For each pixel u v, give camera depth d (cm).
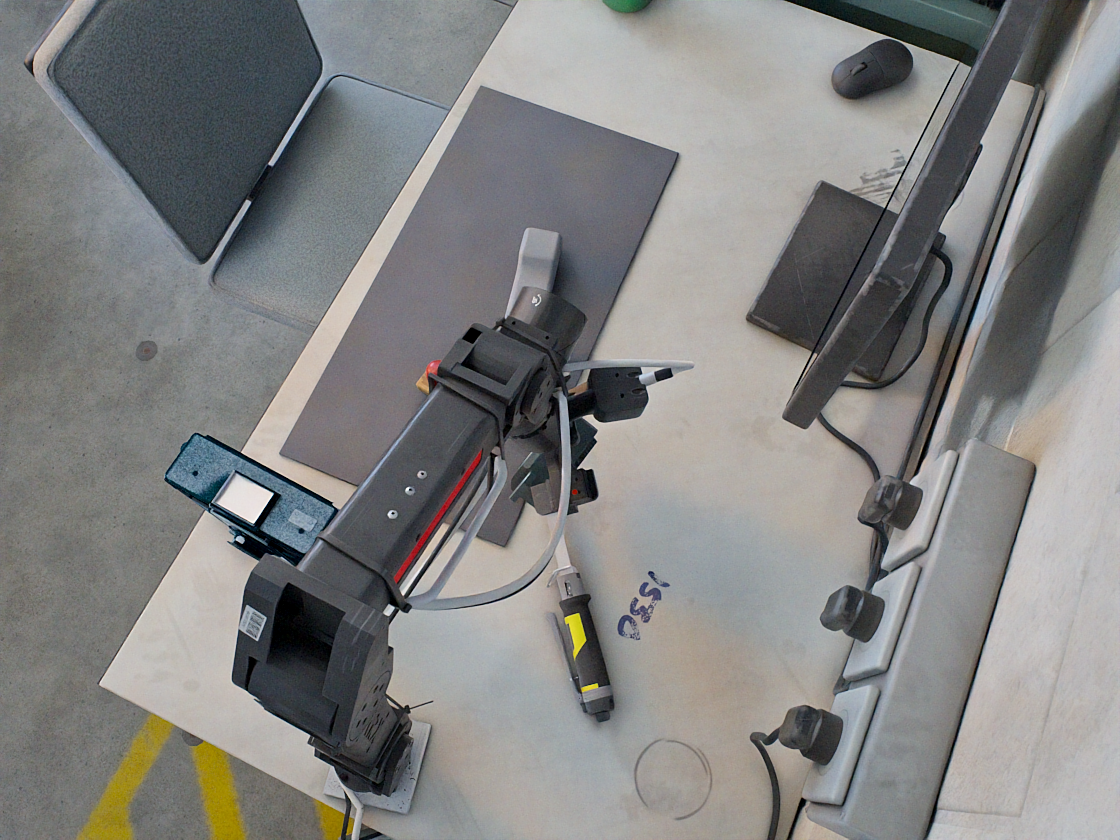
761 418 106.2
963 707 63.4
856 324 73.8
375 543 57.2
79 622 172.7
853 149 118.9
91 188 205.6
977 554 66.8
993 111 72.4
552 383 72.2
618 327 110.2
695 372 108.2
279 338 192.8
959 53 130.8
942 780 62.3
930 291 111.8
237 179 143.9
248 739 94.3
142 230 201.9
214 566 100.5
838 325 76.1
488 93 121.5
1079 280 78.3
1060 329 77.7
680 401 107.0
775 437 105.4
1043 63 136.2
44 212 203.5
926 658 64.3
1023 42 74.6
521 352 68.2
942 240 112.7
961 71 88.6
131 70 116.3
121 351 191.9
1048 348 79.4
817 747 65.8
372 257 113.6
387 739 78.8
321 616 56.1
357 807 89.8
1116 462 57.5
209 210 140.3
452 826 91.4
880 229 86.5
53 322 194.2
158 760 164.3
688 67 123.5
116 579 175.5
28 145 209.7
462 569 100.3
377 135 153.8
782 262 111.6
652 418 106.2
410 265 112.7
